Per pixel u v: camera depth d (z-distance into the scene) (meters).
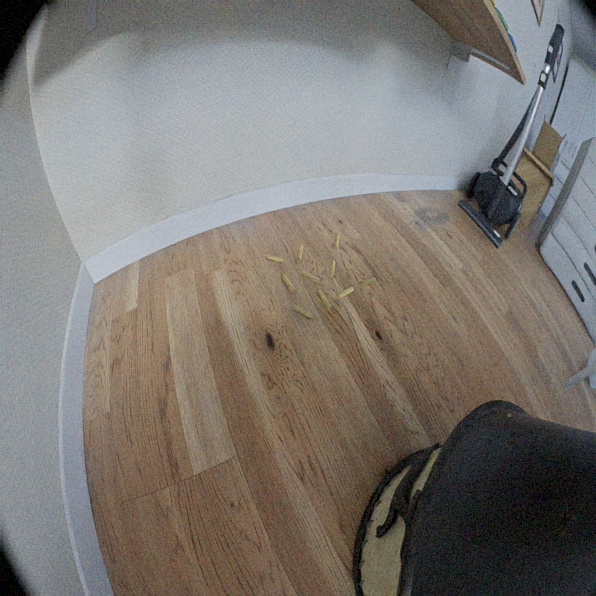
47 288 0.177
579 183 0.509
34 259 0.139
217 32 0.226
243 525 0.218
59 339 0.200
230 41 0.250
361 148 0.574
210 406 0.291
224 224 0.503
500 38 0.188
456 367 0.389
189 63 0.239
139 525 0.174
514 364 0.418
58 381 0.177
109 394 0.253
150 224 0.389
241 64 0.292
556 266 0.836
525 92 0.667
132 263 0.401
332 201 0.628
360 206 0.641
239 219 0.518
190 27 0.193
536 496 0.068
